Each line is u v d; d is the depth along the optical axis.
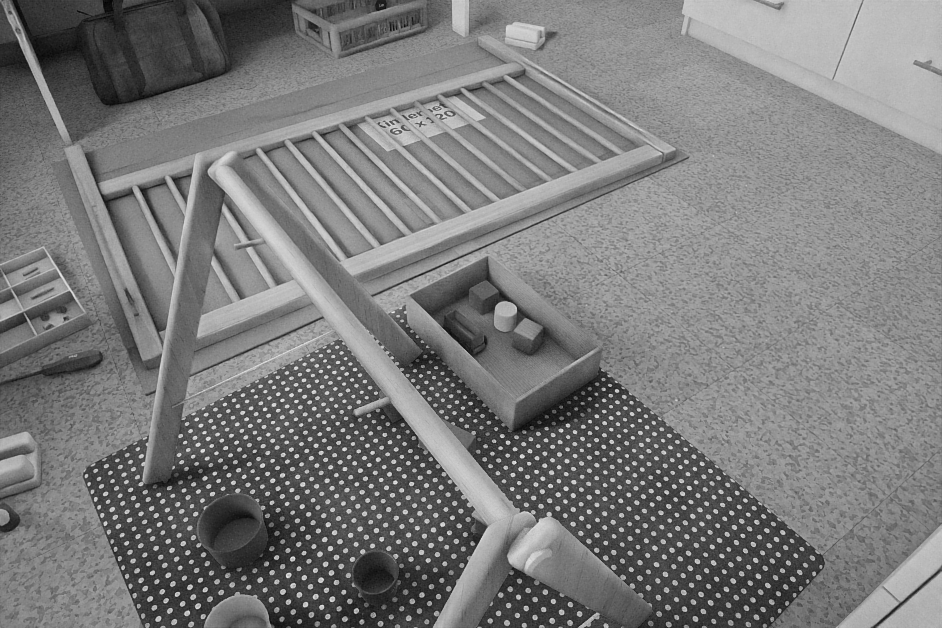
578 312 1.250
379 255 1.318
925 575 0.499
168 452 0.945
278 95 1.869
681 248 1.388
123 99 1.818
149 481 0.956
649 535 0.925
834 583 0.880
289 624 0.836
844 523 0.943
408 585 0.873
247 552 0.868
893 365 1.158
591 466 1.005
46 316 1.216
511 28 2.077
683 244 1.397
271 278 1.275
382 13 2.041
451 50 2.072
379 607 0.852
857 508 0.960
